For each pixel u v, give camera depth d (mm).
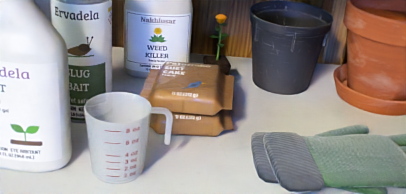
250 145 737
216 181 659
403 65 806
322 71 975
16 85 593
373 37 792
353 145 689
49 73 591
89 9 686
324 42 853
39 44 579
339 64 1034
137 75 889
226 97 749
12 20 569
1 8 567
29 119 611
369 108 842
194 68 786
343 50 1021
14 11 567
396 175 646
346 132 719
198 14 1090
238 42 1114
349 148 681
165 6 838
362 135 717
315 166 646
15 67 583
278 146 673
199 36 1110
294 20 929
